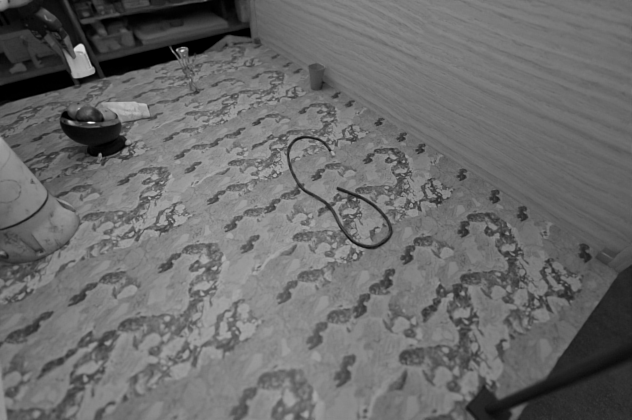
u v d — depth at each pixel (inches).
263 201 36.94
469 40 33.88
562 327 27.36
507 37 30.87
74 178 39.01
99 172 39.85
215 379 24.06
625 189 28.67
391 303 28.59
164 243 32.59
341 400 23.28
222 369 24.55
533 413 47.46
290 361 25.06
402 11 38.72
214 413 22.55
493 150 37.30
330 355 25.43
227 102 52.16
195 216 35.17
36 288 28.85
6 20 99.14
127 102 47.41
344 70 51.99
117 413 22.41
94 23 105.47
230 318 27.34
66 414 22.28
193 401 23.03
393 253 32.32
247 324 27.02
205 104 51.62
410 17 38.22
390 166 41.71
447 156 43.06
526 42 29.78
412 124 45.51
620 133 27.19
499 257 32.22
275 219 35.10
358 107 51.82
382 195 38.00
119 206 35.97
